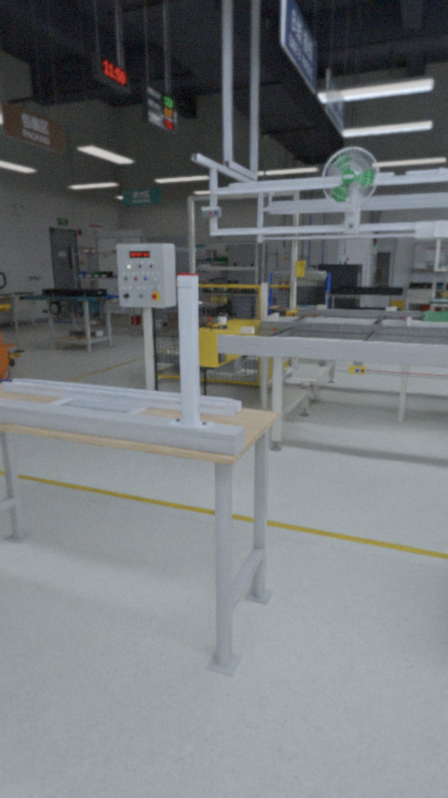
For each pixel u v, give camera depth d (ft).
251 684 5.021
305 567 6.968
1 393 6.742
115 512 8.553
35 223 36.588
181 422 4.736
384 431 12.683
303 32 10.495
